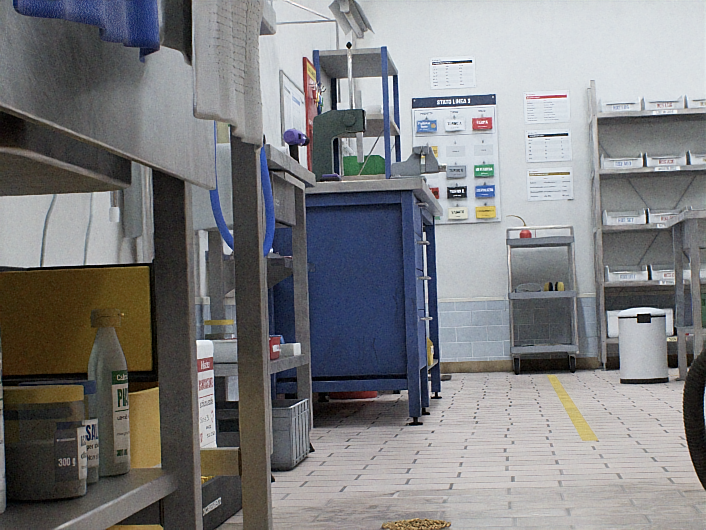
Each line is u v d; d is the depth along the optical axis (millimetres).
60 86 1204
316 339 5658
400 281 5632
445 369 9902
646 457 4129
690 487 3433
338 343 5650
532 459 4191
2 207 2887
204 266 4801
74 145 1525
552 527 2897
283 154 4057
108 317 1755
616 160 9458
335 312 5654
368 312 5641
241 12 1533
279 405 4525
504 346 9869
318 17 8109
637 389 7332
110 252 3666
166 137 1578
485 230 9907
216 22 1387
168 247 1806
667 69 9814
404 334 5626
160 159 1547
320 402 7206
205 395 3359
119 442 1742
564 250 9852
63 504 1488
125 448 1752
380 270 5641
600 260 9434
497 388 7880
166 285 1805
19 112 1103
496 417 5826
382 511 3219
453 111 9935
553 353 9836
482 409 6309
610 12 9860
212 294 4681
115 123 1372
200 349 3319
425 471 3982
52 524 1343
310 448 4643
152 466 2042
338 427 5607
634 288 9800
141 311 2156
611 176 9823
